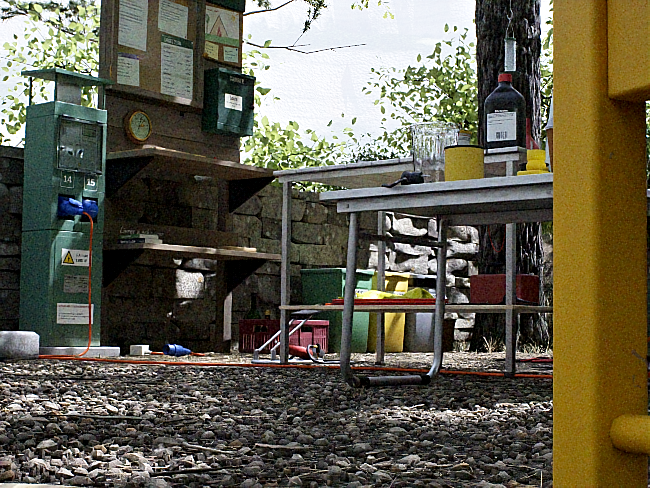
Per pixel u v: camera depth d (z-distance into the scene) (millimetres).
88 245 4865
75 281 4804
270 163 8622
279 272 6371
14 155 5038
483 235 7184
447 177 2321
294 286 6457
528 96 7201
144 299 5576
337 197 2423
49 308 4698
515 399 2168
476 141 10944
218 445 1241
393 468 1079
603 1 416
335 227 6745
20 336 4098
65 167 4774
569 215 421
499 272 7070
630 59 402
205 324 5902
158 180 5670
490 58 7289
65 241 4772
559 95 430
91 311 4864
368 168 3526
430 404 2091
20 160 5085
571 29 425
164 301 5689
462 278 7776
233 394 2226
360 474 1028
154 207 5639
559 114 429
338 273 6075
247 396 2157
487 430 1526
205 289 5924
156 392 2285
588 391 407
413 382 2625
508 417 1757
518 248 7080
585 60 417
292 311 6424
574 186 419
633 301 414
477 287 3506
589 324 408
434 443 1354
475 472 1087
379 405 1951
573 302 417
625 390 410
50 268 4709
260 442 1320
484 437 1403
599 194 410
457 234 7765
